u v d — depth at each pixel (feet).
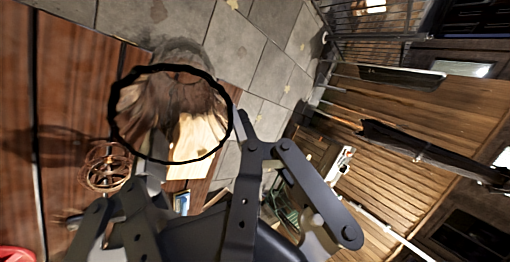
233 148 5.746
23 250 1.061
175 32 3.000
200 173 1.707
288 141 0.267
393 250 5.546
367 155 6.694
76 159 1.080
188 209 2.061
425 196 5.093
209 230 0.193
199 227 0.196
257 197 0.198
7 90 0.742
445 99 4.973
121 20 2.407
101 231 0.204
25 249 1.076
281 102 6.396
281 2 4.249
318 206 0.197
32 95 0.816
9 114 0.780
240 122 0.310
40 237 1.120
